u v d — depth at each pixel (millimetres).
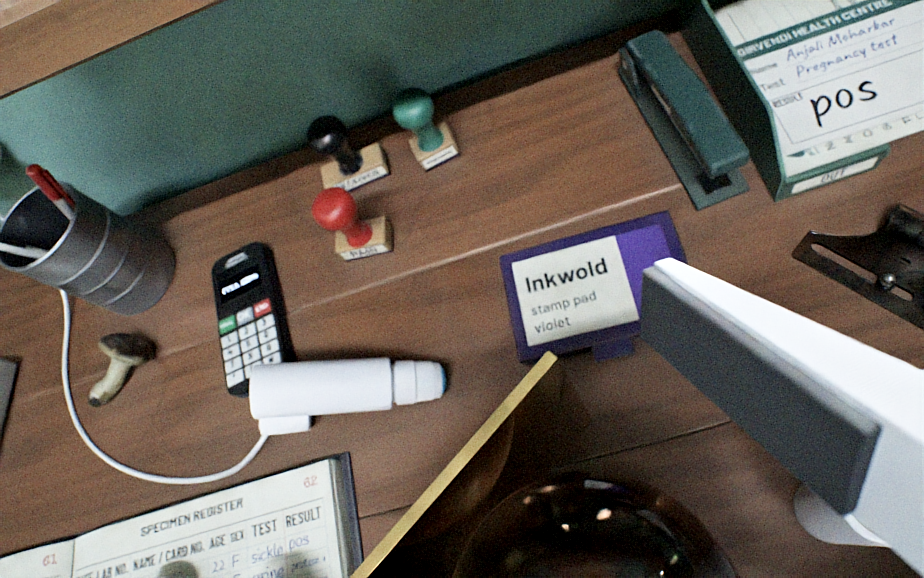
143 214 519
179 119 464
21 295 521
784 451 57
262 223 475
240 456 395
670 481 318
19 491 434
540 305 364
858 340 321
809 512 269
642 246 361
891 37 371
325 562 335
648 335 76
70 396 455
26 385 475
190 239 490
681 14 420
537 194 415
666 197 387
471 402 367
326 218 376
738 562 295
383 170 450
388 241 419
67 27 188
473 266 406
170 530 369
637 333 341
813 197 360
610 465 330
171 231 501
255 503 361
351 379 341
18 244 403
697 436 324
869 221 345
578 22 463
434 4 421
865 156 340
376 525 352
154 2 187
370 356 399
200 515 368
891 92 356
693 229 373
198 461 403
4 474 444
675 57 379
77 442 438
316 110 487
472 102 466
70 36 190
